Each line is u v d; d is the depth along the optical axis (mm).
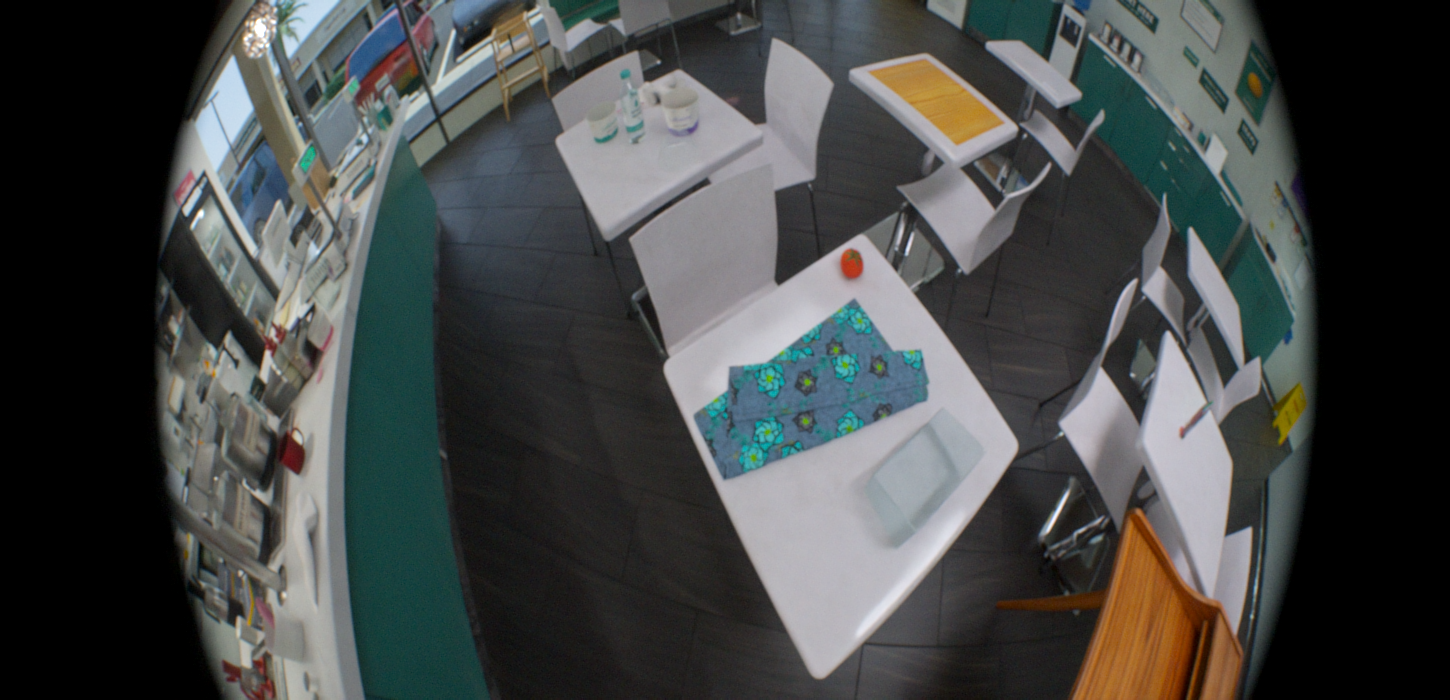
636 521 1409
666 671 1150
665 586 1294
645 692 1113
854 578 593
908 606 1194
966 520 615
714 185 1031
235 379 1050
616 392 1671
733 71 3003
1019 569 1176
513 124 3005
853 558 609
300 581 419
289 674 289
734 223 1110
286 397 676
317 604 408
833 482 675
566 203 2314
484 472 1505
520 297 1971
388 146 1433
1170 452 566
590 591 1283
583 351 1778
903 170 2291
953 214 1440
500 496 1454
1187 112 1582
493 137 2955
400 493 1011
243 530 323
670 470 1500
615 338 1801
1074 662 926
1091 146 2671
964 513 620
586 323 1853
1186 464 533
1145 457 601
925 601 1192
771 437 706
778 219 2101
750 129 1190
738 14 3454
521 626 1203
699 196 1024
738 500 671
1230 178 1224
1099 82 2351
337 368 732
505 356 1794
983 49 3542
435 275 2086
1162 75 1743
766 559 621
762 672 1140
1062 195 2230
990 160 2335
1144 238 2041
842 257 868
